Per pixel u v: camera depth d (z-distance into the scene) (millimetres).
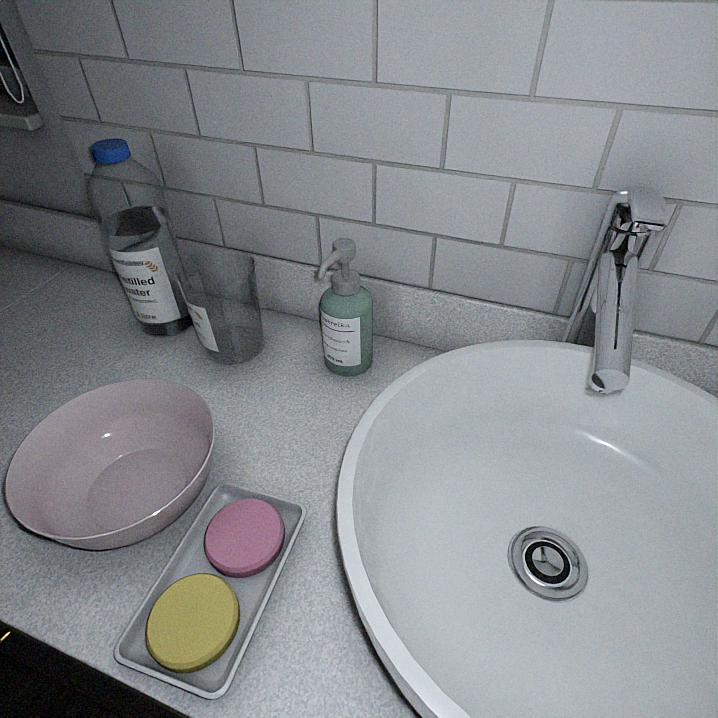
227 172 623
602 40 408
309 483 524
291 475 532
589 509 473
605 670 375
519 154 485
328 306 579
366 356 630
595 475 497
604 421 508
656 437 480
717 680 365
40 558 469
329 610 431
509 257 558
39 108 682
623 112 433
